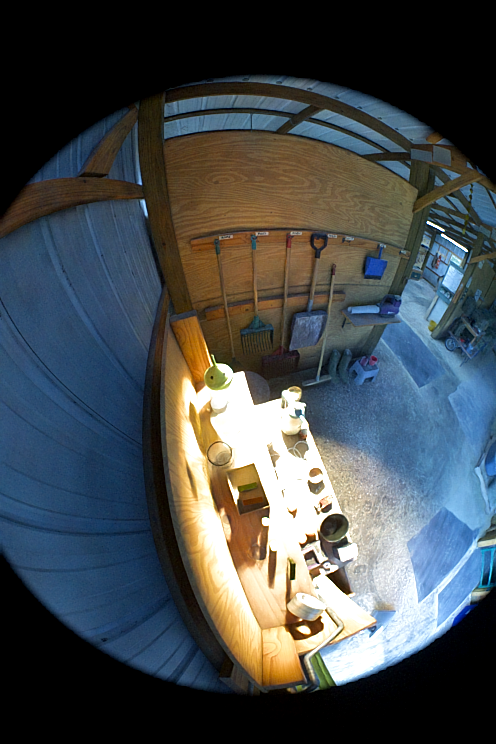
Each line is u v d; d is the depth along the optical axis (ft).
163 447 1.024
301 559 1.350
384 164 3.090
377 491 5.145
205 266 3.590
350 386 7.641
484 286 5.839
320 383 7.480
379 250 3.887
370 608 2.396
